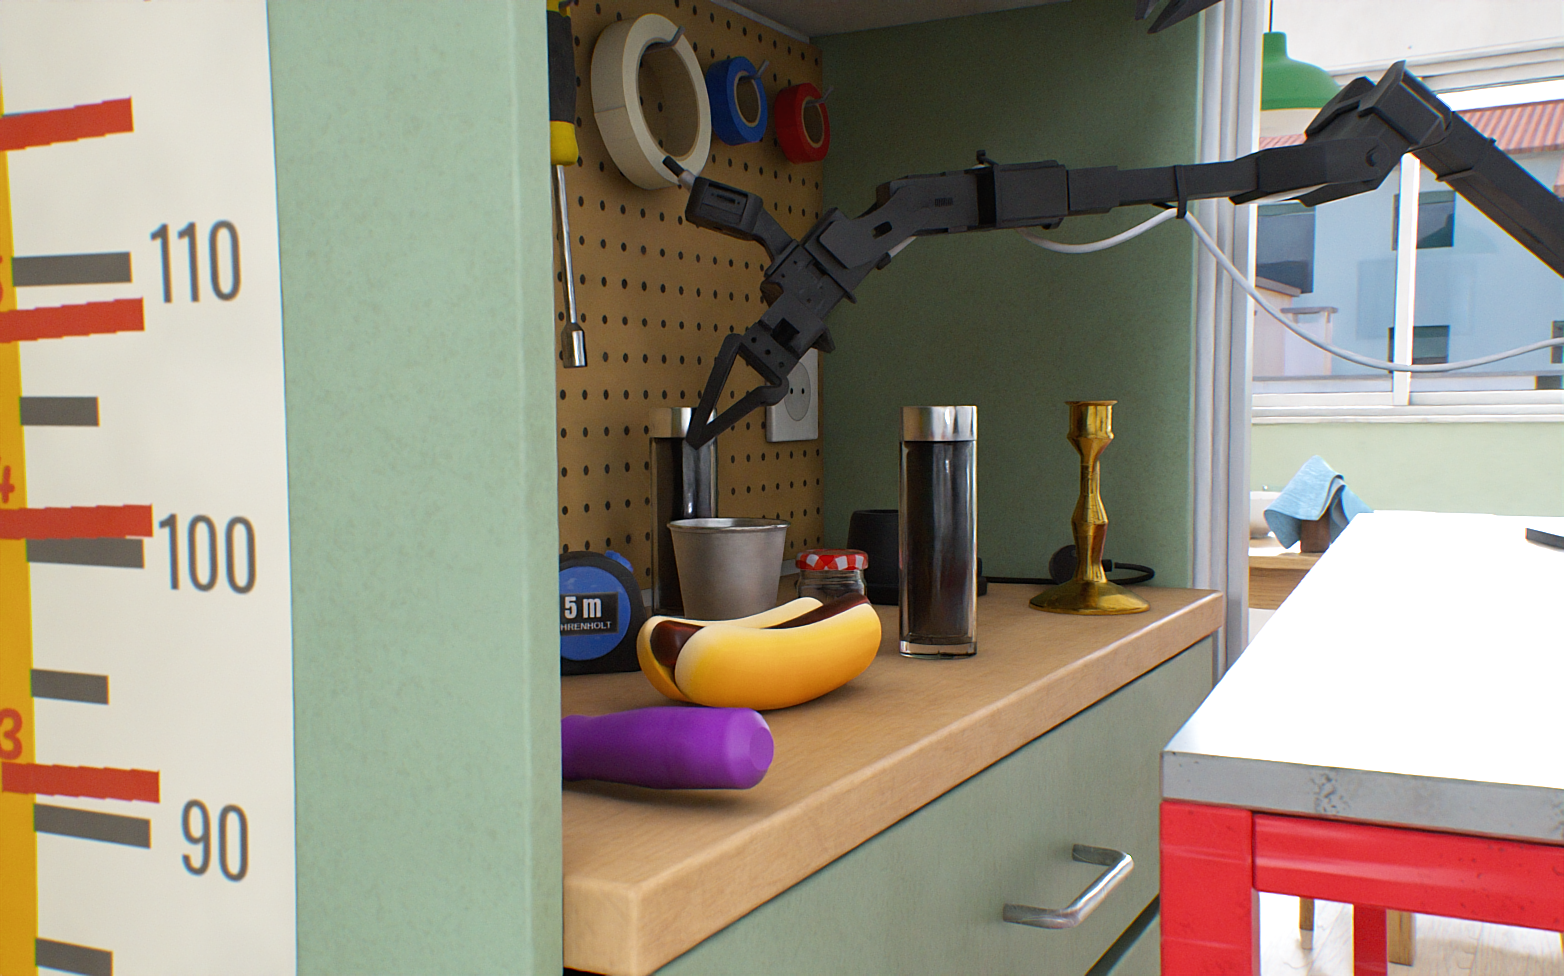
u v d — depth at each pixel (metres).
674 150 1.099
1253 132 1.278
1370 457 5.272
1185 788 0.491
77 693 0.577
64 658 0.579
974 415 0.909
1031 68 1.278
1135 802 1.043
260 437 0.528
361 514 0.510
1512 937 3.092
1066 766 0.908
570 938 0.503
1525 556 1.071
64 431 0.572
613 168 1.083
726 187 1.026
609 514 1.088
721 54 1.209
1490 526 1.307
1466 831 0.461
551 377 0.489
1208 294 1.256
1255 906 0.497
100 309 0.559
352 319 0.507
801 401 1.324
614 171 1.084
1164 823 0.494
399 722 0.508
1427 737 0.514
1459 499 5.157
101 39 0.549
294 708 0.529
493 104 0.475
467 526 0.490
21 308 0.577
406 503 0.501
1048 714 0.851
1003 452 1.309
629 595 0.871
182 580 0.549
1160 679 1.095
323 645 0.522
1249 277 1.287
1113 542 1.270
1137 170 1.051
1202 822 0.490
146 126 0.542
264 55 0.515
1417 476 5.210
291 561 0.526
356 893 0.521
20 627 0.589
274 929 0.539
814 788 0.613
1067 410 1.281
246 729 0.539
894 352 1.350
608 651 0.868
